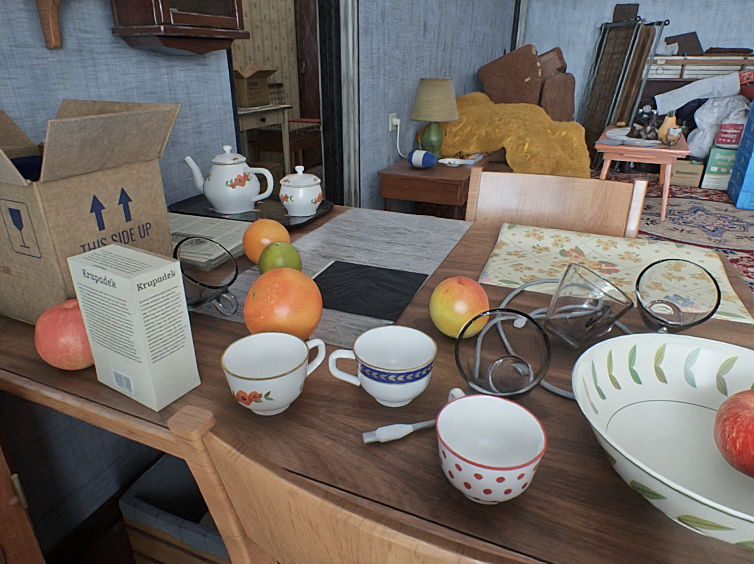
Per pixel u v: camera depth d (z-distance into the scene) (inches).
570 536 14.87
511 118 109.09
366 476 17.00
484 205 46.82
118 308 18.84
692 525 13.53
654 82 209.91
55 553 43.88
